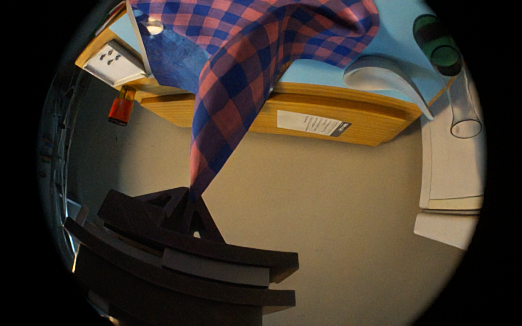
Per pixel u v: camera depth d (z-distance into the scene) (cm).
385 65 16.1
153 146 66.4
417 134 44.4
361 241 44.0
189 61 25.5
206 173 11.3
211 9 14.4
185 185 59.6
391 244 41.1
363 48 16.5
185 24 15.8
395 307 33.6
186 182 59.7
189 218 9.8
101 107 88.0
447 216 20.8
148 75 28.0
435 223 24.7
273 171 53.7
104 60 21.7
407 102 23.7
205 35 18.7
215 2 13.3
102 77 27.4
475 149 13.3
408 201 42.1
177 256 5.9
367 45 15.8
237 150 57.4
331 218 47.6
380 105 28.1
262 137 56.2
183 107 42.2
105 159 75.7
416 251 37.5
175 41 20.3
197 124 11.5
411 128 45.3
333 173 49.6
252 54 12.0
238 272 6.2
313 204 49.5
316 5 12.5
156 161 64.6
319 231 47.7
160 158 64.3
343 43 16.9
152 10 12.0
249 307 5.2
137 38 18.3
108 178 72.4
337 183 48.9
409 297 32.7
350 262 43.5
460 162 18.9
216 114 11.4
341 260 44.3
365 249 43.2
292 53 19.3
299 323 42.0
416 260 36.6
